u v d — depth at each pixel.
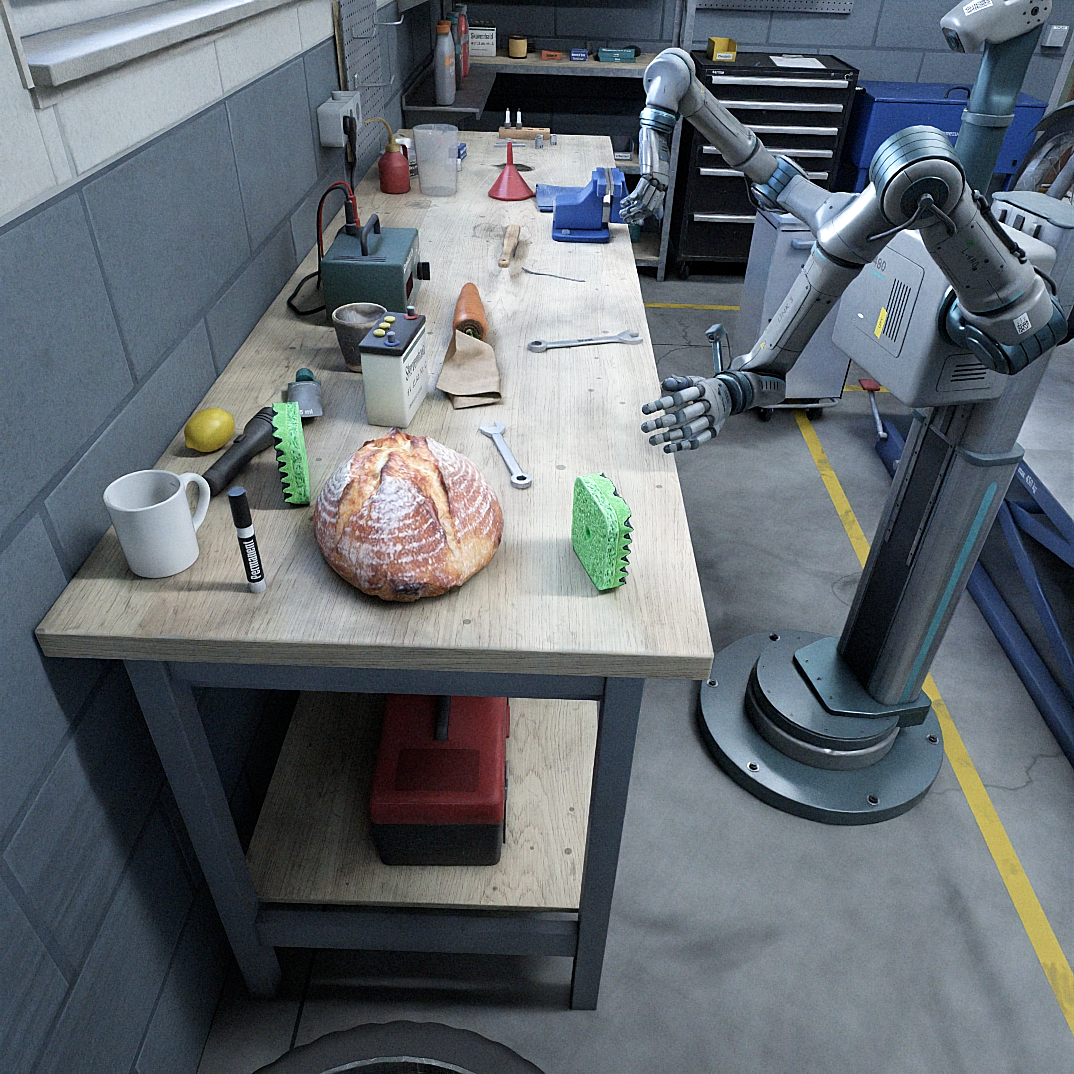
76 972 0.980
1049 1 1.071
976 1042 1.418
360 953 1.509
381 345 1.142
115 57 0.941
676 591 0.941
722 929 1.563
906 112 3.697
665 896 1.612
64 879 0.945
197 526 0.977
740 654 2.071
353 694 1.671
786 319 1.138
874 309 1.347
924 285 1.226
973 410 1.430
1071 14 3.882
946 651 2.170
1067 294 1.281
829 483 2.791
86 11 1.077
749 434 3.038
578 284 1.690
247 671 0.974
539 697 1.039
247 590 0.922
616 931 1.554
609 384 1.342
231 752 1.454
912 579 1.637
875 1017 1.446
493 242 1.882
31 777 0.876
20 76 0.817
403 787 1.285
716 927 1.565
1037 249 1.181
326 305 1.461
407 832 1.314
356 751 1.560
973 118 1.163
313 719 1.618
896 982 1.494
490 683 0.977
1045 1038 1.426
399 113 2.813
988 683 2.084
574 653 0.864
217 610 0.895
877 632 1.772
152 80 1.083
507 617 0.899
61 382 0.903
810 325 1.129
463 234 1.921
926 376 1.263
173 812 1.226
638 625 0.895
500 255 1.708
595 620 0.899
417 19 3.102
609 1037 1.408
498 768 1.322
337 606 0.905
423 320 1.222
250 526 0.872
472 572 0.920
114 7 1.144
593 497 0.898
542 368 1.381
